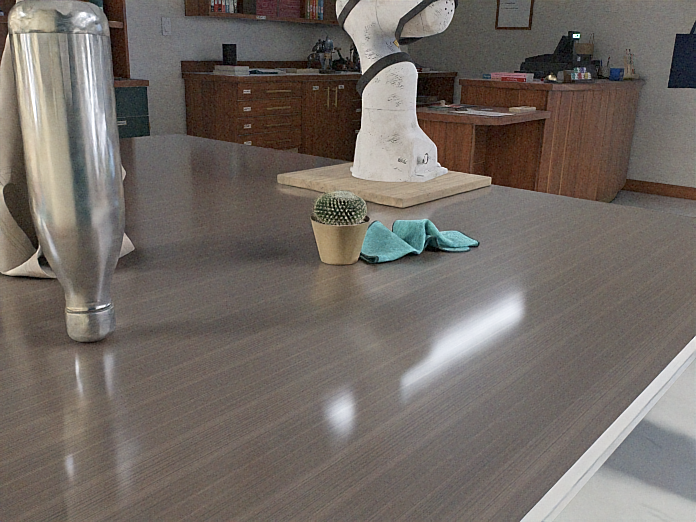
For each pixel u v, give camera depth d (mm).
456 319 728
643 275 891
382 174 1371
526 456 485
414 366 618
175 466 462
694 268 927
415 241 966
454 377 599
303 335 677
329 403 549
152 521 408
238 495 434
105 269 625
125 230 1036
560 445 499
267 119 4722
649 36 5432
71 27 555
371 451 486
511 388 582
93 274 619
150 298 764
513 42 6134
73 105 568
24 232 865
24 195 849
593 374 612
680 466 1914
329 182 1352
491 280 855
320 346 653
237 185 1390
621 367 627
